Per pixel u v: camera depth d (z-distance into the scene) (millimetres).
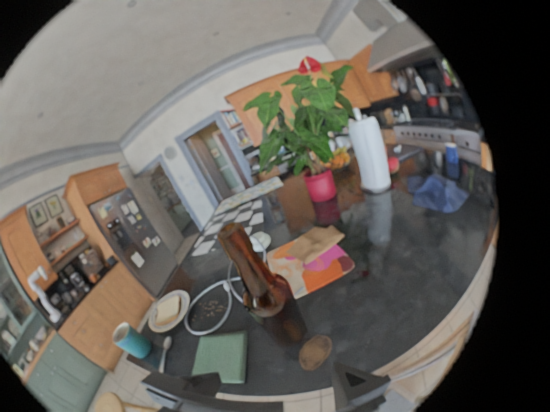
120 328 314
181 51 1310
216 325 333
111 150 2820
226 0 496
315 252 374
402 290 147
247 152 2846
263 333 262
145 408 278
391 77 729
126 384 705
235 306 369
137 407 253
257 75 2157
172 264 2710
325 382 111
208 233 965
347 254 320
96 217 1636
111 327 1240
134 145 3092
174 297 482
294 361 176
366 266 255
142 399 550
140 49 896
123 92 1522
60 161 1523
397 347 76
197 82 2324
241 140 2633
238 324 311
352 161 825
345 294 238
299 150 605
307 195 747
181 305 454
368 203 418
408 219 244
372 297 189
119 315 1447
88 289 1235
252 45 1649
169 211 4937
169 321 385
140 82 1551
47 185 1268
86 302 1115
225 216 1105
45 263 892
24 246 635
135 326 1606
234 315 342
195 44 1264
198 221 3643
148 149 3098
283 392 128
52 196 1349
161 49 1089
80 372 498
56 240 1307
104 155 2627
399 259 199
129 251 1975
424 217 198
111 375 797
